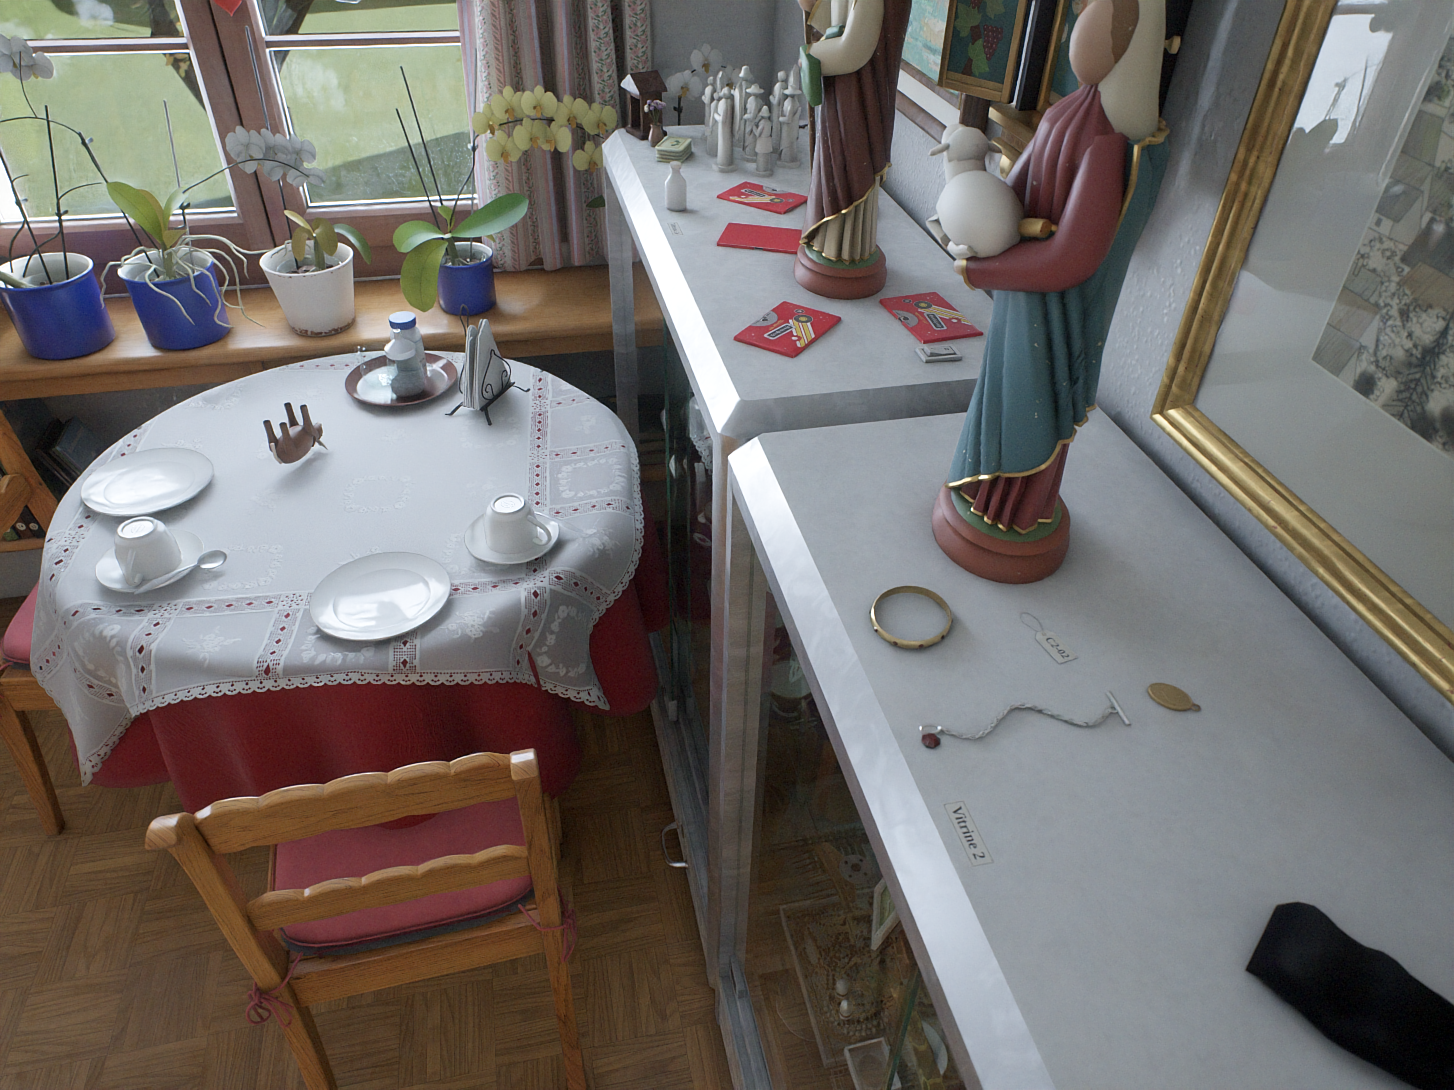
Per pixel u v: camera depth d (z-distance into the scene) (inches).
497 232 83.84
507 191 81.42
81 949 72.92
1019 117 43.01
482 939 55.77
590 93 80.64
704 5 81.83
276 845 58.53
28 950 72.79
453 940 55.21
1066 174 26.19
